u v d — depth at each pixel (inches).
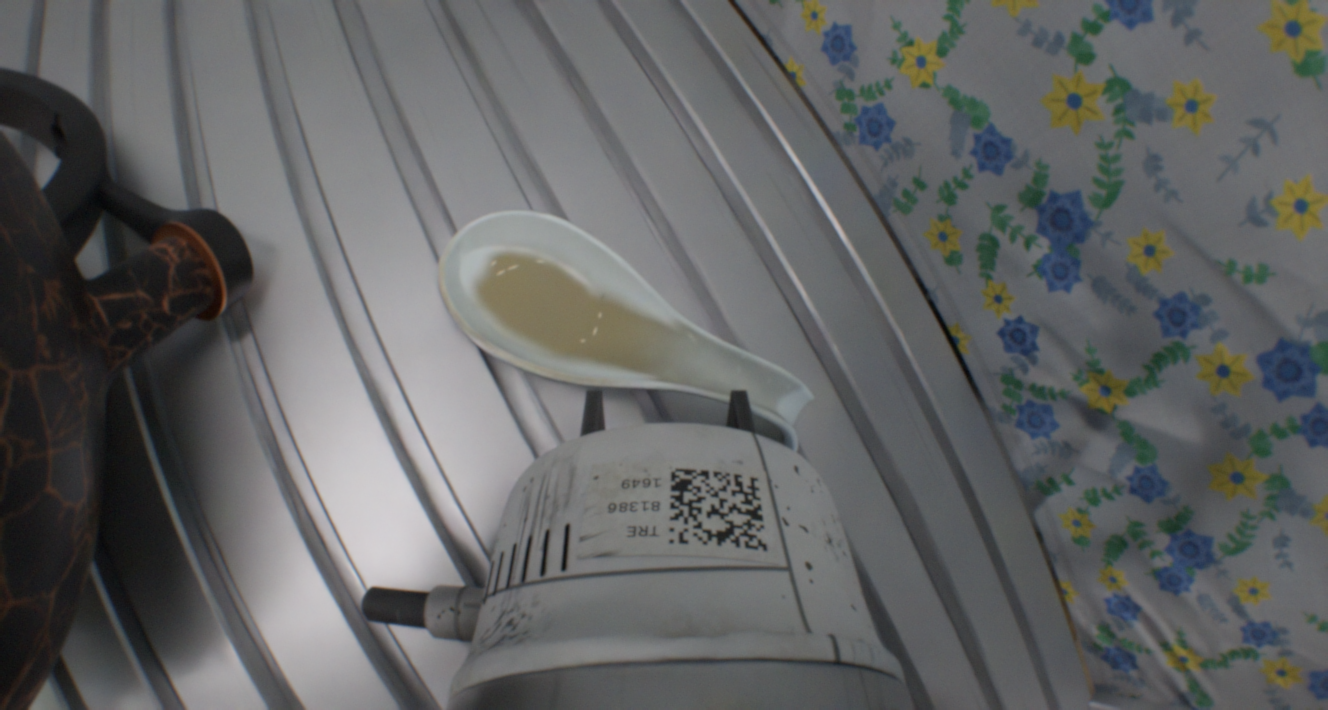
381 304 5.99
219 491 4.80
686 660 2.09
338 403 5.54
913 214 8.62
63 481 2.35
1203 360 5.14
